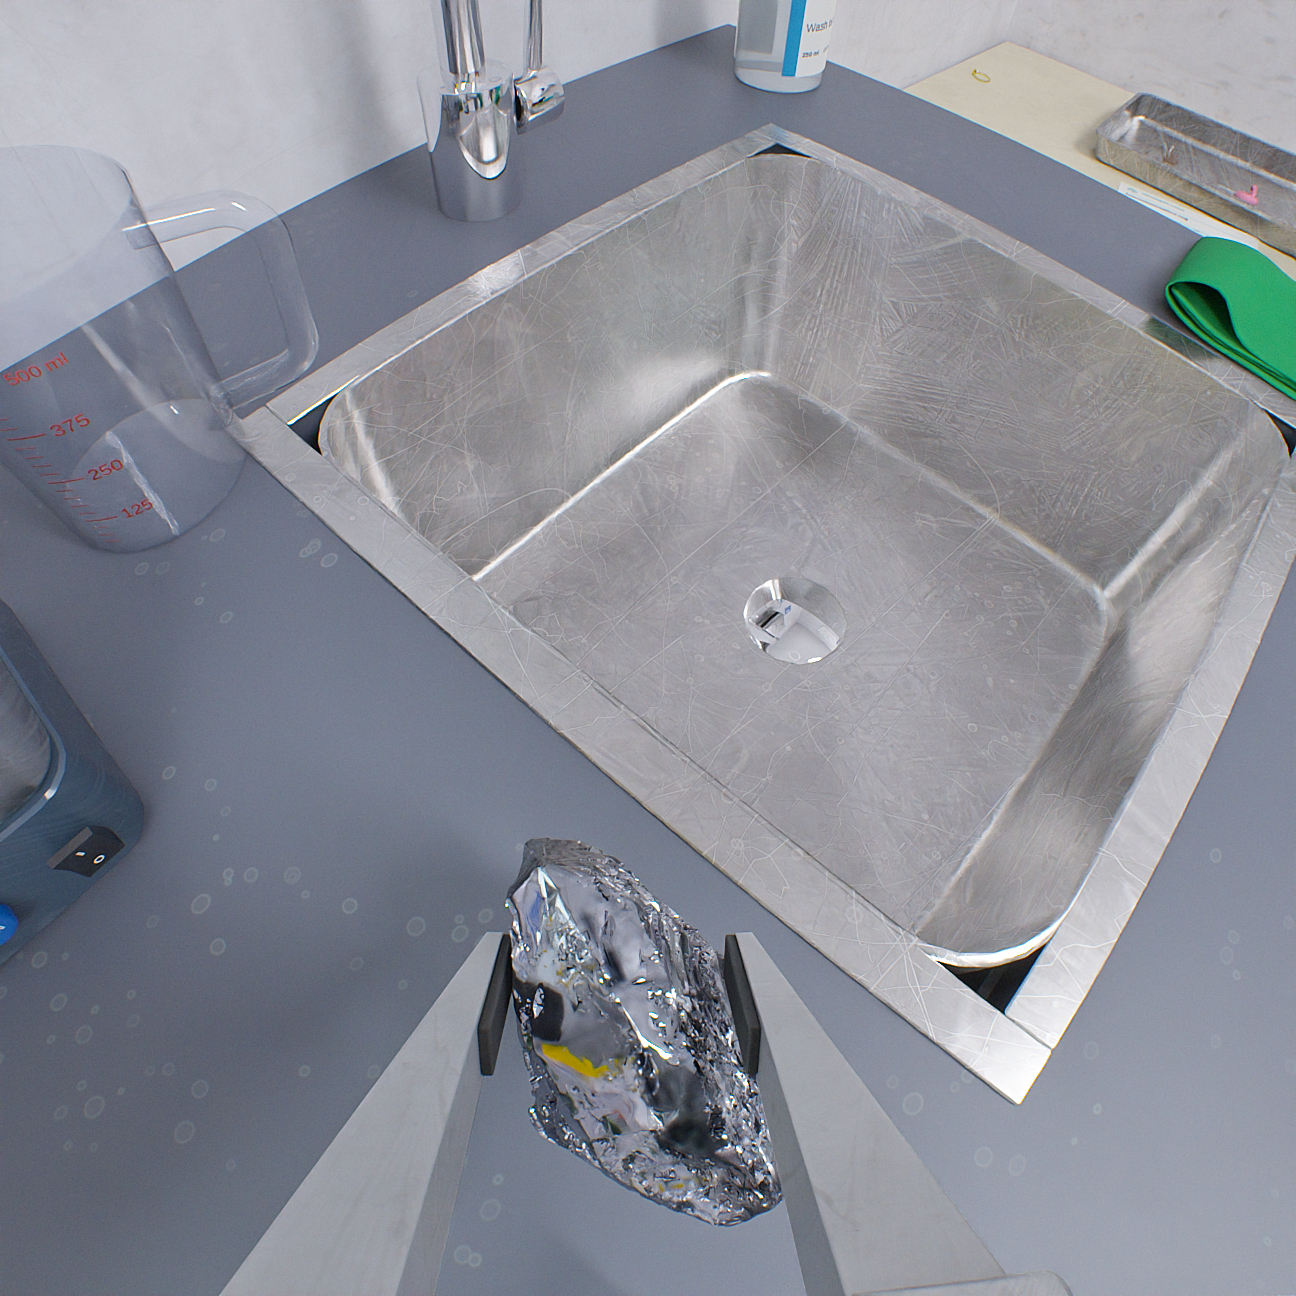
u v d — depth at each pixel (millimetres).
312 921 221
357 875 228
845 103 487
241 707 253
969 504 526
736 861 235
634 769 248
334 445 319
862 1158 90
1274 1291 182
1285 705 273
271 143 370
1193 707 268
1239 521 352
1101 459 441
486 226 390
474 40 323
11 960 206
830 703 449
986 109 801
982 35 877
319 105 376
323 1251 72
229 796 237
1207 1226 188
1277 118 796
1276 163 769
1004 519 518
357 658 264
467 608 273
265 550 284
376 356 334
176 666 258
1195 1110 203
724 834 239
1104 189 457
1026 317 417
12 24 269
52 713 204
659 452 534
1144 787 252
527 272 367
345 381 326
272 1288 67
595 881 138
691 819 241
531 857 143
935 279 440
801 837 410
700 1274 181
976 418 484
